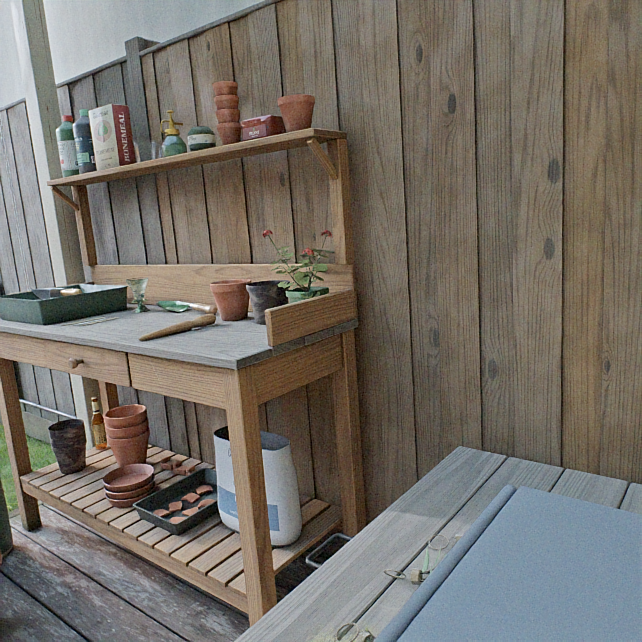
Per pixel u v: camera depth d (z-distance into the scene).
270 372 1.349
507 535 0.128
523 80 1.237
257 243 1.846
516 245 1.315
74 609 1.740
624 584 0.109
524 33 1.218
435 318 1.491
